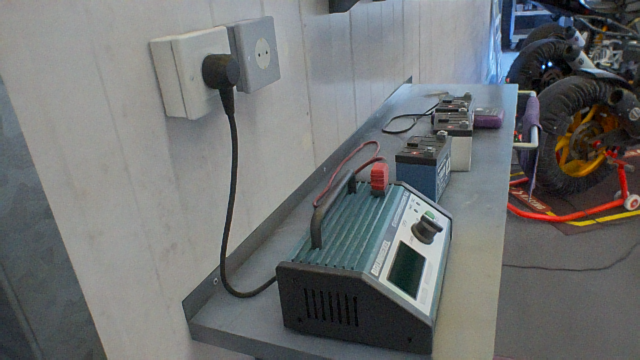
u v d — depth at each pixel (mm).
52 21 356
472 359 451
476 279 564
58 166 373
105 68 407
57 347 380
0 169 326
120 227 437
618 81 2415
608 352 1577
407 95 1424
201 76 464
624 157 3042
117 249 436
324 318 479
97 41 397
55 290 374
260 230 677
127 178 440
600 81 2289
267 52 581
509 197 2672
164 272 501
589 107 2538
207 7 532
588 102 2283
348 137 1010
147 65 452
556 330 1690
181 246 524
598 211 2396
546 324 1722
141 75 446
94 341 415
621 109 2127
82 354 404
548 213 2460
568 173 2497
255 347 509
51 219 365
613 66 3556
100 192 412
